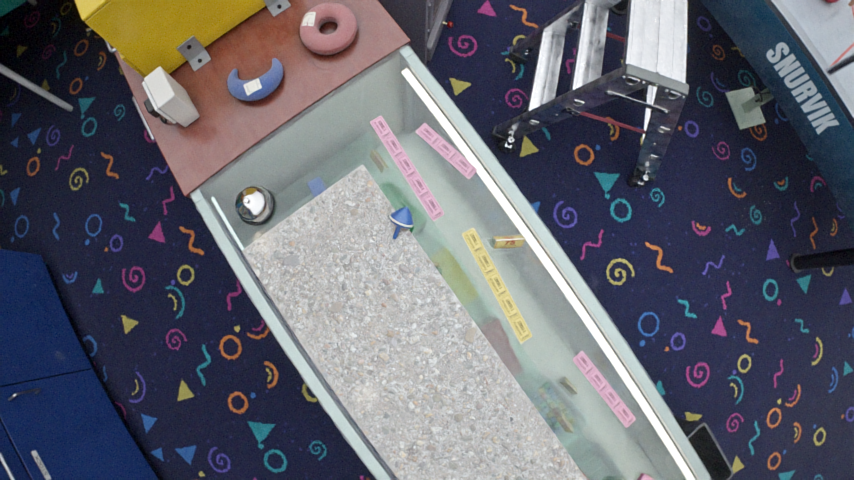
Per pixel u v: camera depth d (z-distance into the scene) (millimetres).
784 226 1894
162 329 1785
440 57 1957
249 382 1767
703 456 1621
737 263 1866
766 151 1941
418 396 886
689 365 1806
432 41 1819
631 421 887
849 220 1335
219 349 1781
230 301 1807
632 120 1939
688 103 1959
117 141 1886
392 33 985
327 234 924
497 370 896
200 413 1744
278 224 924
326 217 928
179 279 1813
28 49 1949
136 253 1823
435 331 903
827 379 1800
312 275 913
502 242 899
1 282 1366
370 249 921
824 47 1177
